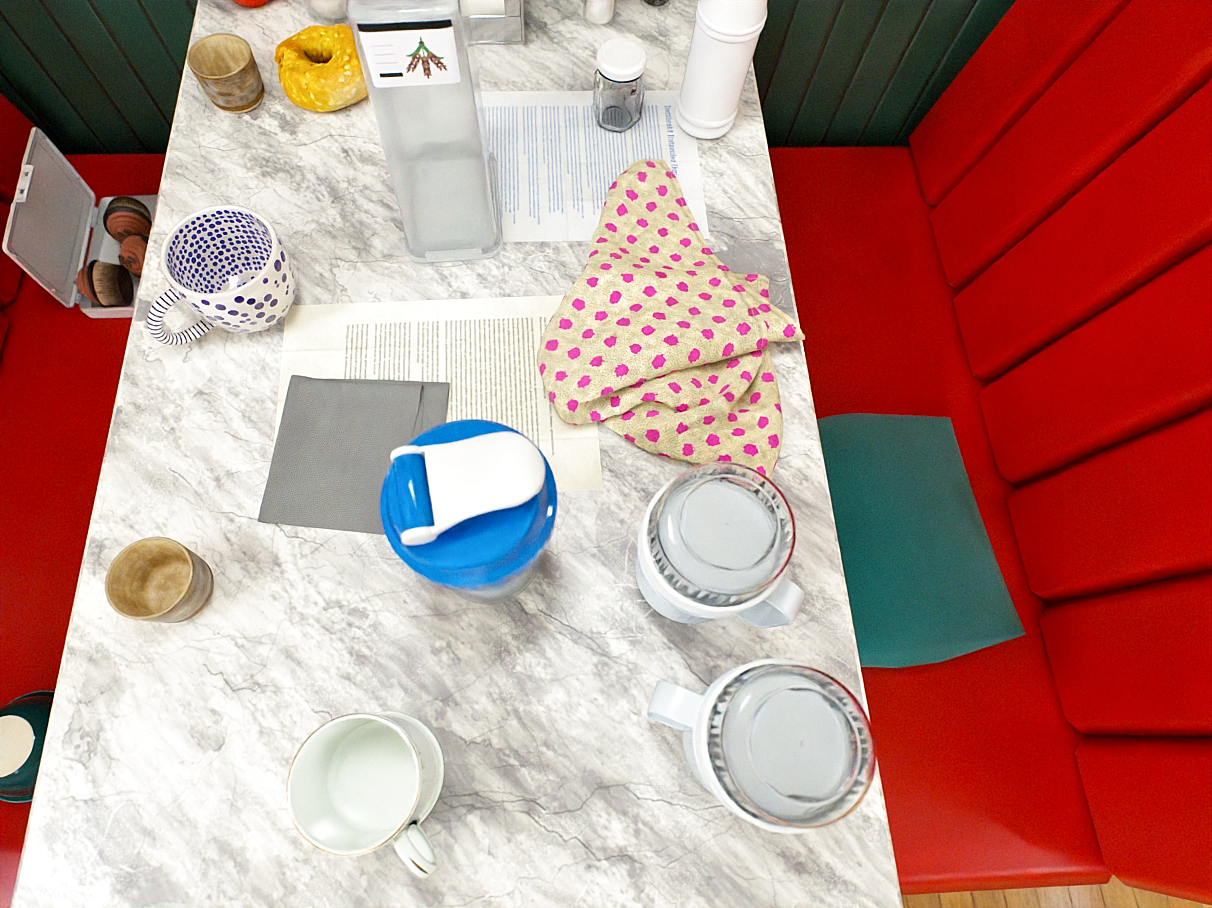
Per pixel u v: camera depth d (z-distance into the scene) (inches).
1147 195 29.03
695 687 21.92
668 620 22.63
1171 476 27.81
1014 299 35.75
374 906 19.61
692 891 19.96
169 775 20.62
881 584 32.10
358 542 23.23
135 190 42.03
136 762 20.71
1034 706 33.09
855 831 20.63
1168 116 28.53
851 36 39.87
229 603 22.41
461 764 20.95
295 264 26.97
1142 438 29.46
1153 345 28.64
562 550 23.34
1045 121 34.12
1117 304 30.55
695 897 19.91
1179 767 27.25
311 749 18.45
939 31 39.80
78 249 39.01
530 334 26.18
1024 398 34.99
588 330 24.74
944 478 34.64
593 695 21.75
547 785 20.82
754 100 30.64
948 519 33.48
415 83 19.97
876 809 20.85
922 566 32.36
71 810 20.22
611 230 27.29
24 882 19.56
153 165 42.72
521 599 22.73
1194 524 26.91
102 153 45.49
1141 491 28.99
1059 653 32.67
